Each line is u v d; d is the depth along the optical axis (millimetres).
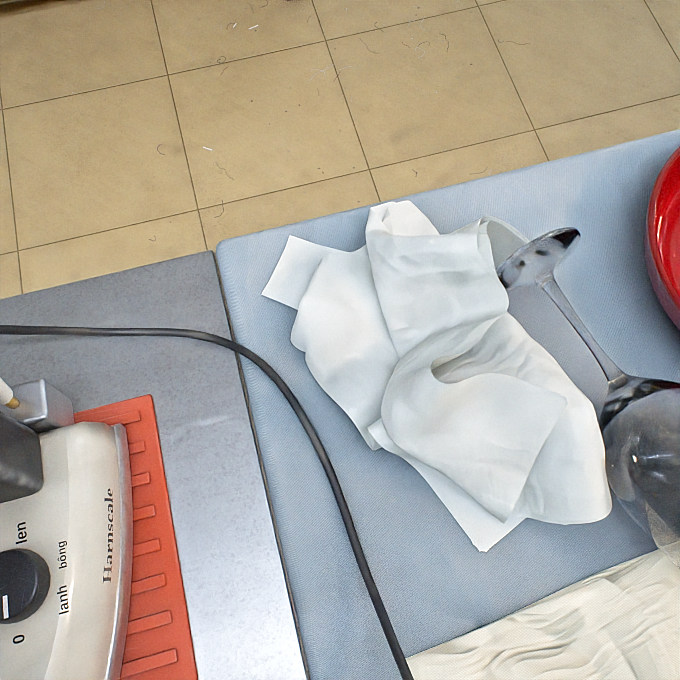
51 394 413
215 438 466
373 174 1550
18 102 1647
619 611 406
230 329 501
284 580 431
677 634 401
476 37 1695
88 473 401
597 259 498
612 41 1679
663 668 395
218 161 1572
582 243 504
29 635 365
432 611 411
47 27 1735
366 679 398
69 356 491
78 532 386
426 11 1731
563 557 421
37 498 392
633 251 500
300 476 443
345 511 427
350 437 452
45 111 1636
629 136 1572
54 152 1590
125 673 406
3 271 1475
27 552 372
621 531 426
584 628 403
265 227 1503
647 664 396
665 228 493
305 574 420
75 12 1753
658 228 489
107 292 510
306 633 409
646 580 412
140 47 1706
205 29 1724
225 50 1697
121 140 1600
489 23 1711
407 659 400
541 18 1713
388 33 1706
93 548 390
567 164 530
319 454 443
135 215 1522
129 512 432
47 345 495
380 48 1689
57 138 1605
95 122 1621
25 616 363
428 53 1679
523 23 1708
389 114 1612
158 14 1746
